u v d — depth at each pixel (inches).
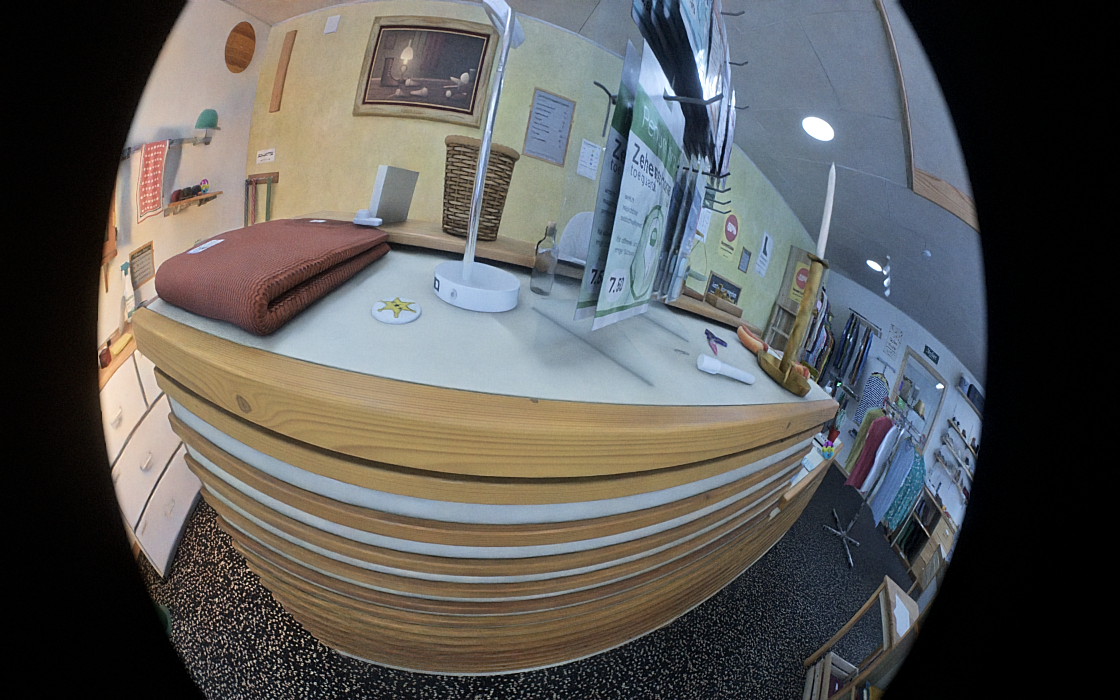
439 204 60.54
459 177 18.61
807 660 17.63
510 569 10.92
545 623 16.36
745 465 13.43
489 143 10.69
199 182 19.95
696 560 20.00
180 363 3.04
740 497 16.77
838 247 75.27
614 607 18.17
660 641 34.34
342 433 5.65
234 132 27.81
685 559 17.51
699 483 12.99
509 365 9.12
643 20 5.64
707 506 13.78
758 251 87.70
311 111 41.32
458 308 12.05
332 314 8.38
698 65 6.34
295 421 5.19
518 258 20.30
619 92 5.32
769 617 33.26
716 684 24.07
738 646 29.76
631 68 5.30
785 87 30.17
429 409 6.23
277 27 24.47
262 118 34.91
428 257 18.52
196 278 3.79
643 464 8.53
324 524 8.39
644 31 5.93
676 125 7.29
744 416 10.09
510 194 63.67
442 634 13.92
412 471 7.78
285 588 9.80
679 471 10.94
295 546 8.47
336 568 9.10
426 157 55.62
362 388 5.95
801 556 46.30
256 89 29.91
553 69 53.77
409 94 48.31
